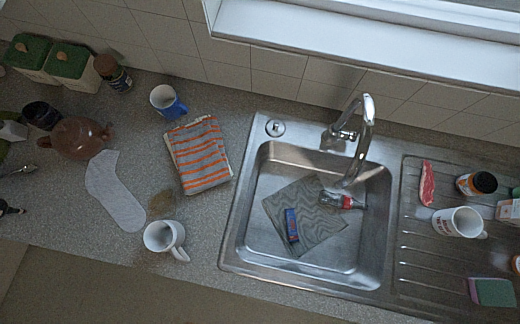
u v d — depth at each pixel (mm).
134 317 1532
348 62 677
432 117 816
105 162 841
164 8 625
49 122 801
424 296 757
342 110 899
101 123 879
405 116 845
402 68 655
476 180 765
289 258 935
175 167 843
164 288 1575
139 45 795
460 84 665
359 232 962
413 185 842
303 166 1024
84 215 799
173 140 839
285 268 795
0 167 835
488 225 813
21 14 781
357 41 673
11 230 785
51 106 807
